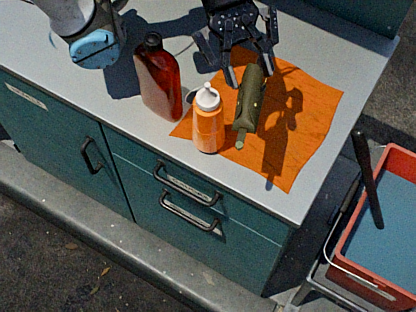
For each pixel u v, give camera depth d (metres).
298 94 1.061
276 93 1.062
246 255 1.300
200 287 1.661
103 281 1.820
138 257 1.706
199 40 0.780
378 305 1.298
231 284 1.665
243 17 0.780
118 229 1.749
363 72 1.087
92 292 1.799
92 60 0.927
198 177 1.044
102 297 1.795
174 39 1.127
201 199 1.044
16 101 1.292
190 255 1.619
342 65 1.095
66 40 0.893
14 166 1.856
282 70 1.088
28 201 1.824
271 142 1.011
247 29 0.790
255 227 1.101
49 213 1.795
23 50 1.114
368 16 1.107
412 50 2.273
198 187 1.091
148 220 1.547
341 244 1.151
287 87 1.069
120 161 1.233
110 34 0.900
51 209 1.785
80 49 0.894
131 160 1.183
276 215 0.954
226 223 1.182
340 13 1.142
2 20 1.152
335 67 1.092
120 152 1.179
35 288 1.810
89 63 0.932
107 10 0.929
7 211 1.939
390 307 1.258
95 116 1.044
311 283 1.319
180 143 1.011
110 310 1.775
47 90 1.072
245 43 1.122
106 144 1.194
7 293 1.802
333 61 1.099
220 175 0.980
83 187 1.653
